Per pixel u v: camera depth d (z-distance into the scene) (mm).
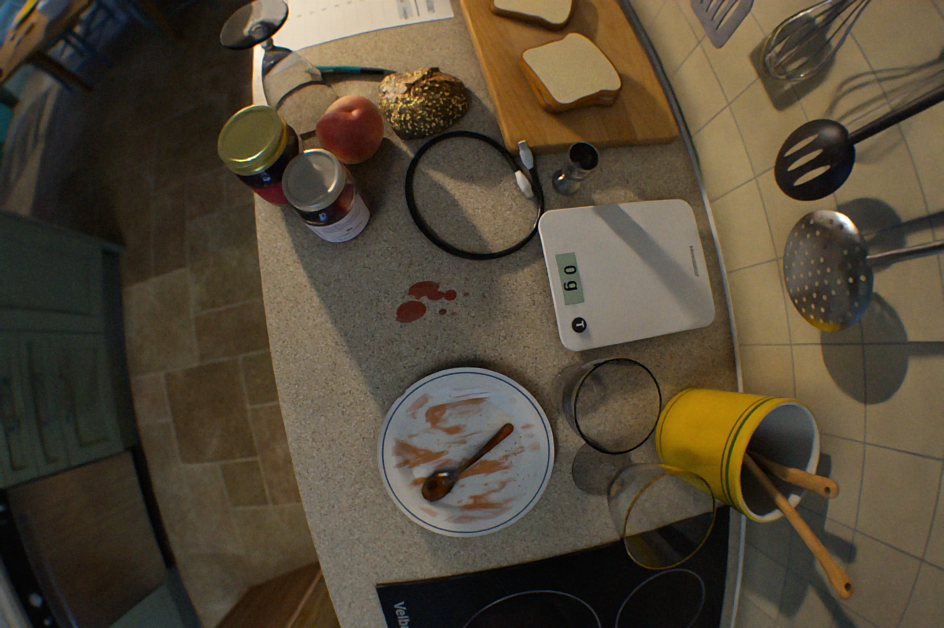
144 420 1343
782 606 326
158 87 1342
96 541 923
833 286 213
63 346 961
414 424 423
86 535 886
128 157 1342
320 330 432
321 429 432
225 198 1344
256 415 1342
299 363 432
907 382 180
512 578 426
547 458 413
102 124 1342
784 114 258
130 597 978
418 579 432
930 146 107
